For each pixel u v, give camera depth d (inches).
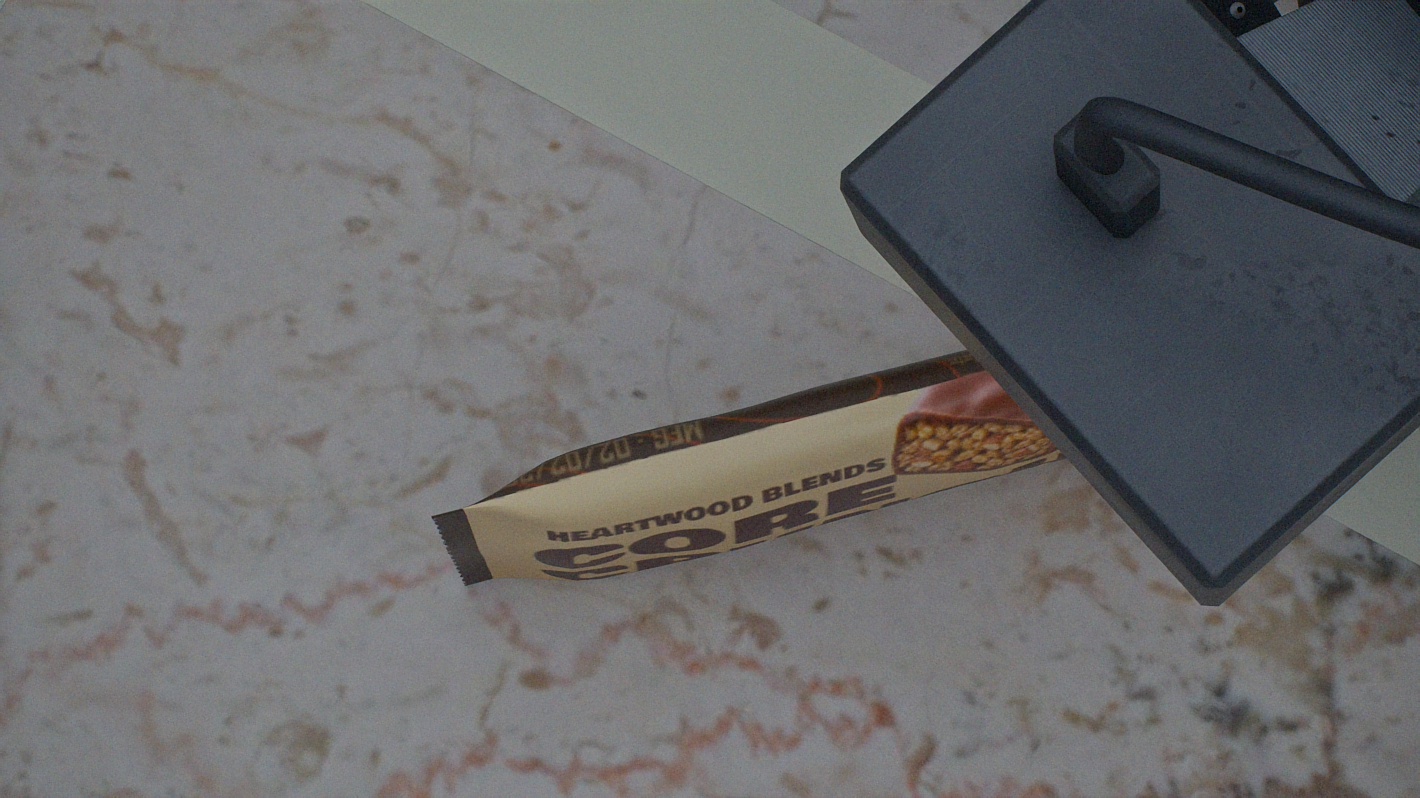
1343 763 22.43
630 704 22.59
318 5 23.73
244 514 22.92
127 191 23.44
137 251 23.35
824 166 23.40
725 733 22.54
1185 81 15.66
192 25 23.71
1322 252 15.47
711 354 23.12
